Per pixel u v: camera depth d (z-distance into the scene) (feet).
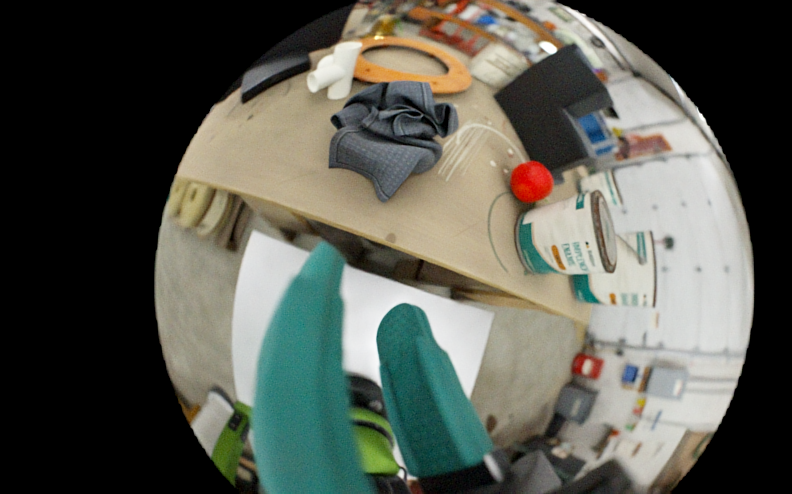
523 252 0.791
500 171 0.778
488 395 3.978
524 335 4.573
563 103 0.525
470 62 0.682
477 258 0.701
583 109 0.533
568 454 3.787
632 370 4.657
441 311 1.226
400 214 0.545
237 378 0.460
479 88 0.736
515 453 4.952
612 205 1.148
